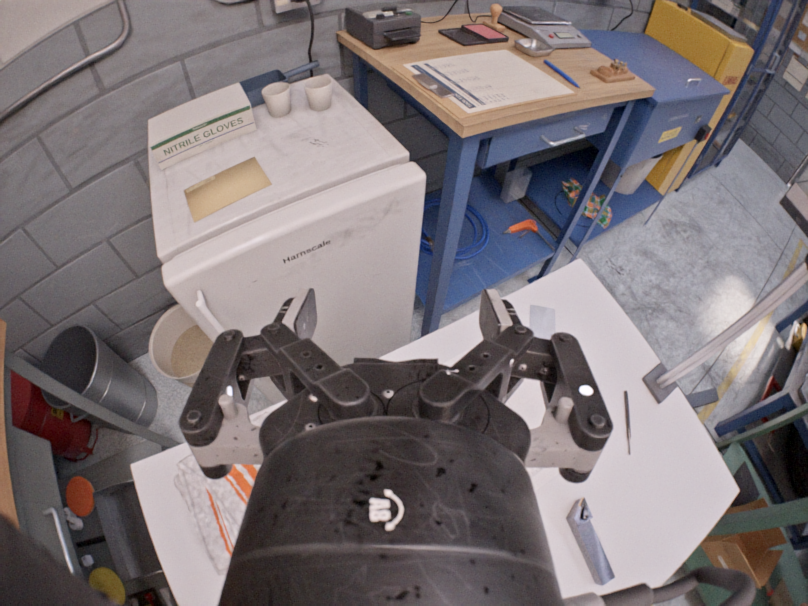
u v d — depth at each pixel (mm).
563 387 124
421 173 647
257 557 51
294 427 105
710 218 1878
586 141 1842
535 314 663
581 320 660
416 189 661
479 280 1251
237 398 130
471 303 1495
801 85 1685
